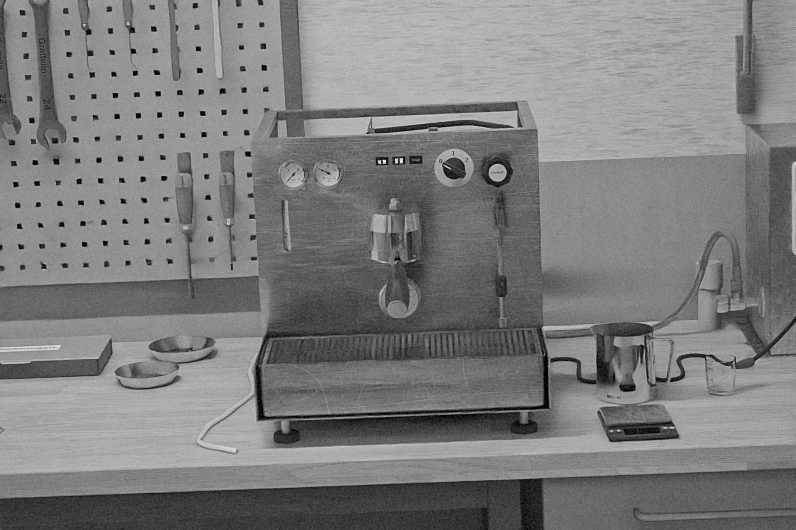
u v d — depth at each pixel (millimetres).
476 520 3696
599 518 2935
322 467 2889
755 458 2878
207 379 3343
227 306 3611
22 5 3453
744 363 3135
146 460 2926
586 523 2937
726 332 3495
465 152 3024
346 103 3527
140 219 3534
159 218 3534
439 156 3025
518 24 3492
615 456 2880
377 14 3491
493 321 3083
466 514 3693
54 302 3613
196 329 3621
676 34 3493
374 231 2936
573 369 3305
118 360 3489
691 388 3167
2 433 3090
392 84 3518
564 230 3573
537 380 2922
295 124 3488
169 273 3556
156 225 3536
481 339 3083
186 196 3477
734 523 2934
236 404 3163
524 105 3267
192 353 3442
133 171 3515
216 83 3479
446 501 2951
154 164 3512
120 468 2895
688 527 2936
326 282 3073
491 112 3527
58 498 2957
